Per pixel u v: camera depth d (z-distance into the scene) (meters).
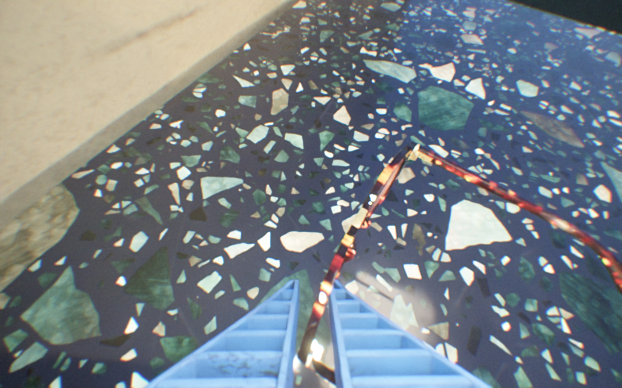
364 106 0.388
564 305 0.259
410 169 0.332
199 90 0.371
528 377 0.223
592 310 0.259
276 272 0.248
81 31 0.268
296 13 0.517
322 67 0.430
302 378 0.207
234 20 0.453
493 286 0.262
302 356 0.102
